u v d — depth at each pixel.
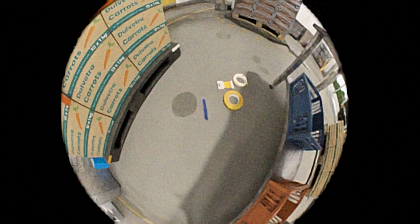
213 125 0.563
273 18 0.646
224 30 0.961
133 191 0.363
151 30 0.350
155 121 0.566
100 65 0.179
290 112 0.345
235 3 0.756
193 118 0.576
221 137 0.540
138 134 0.532
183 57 0.747
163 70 0.674
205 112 0.583
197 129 0.555
